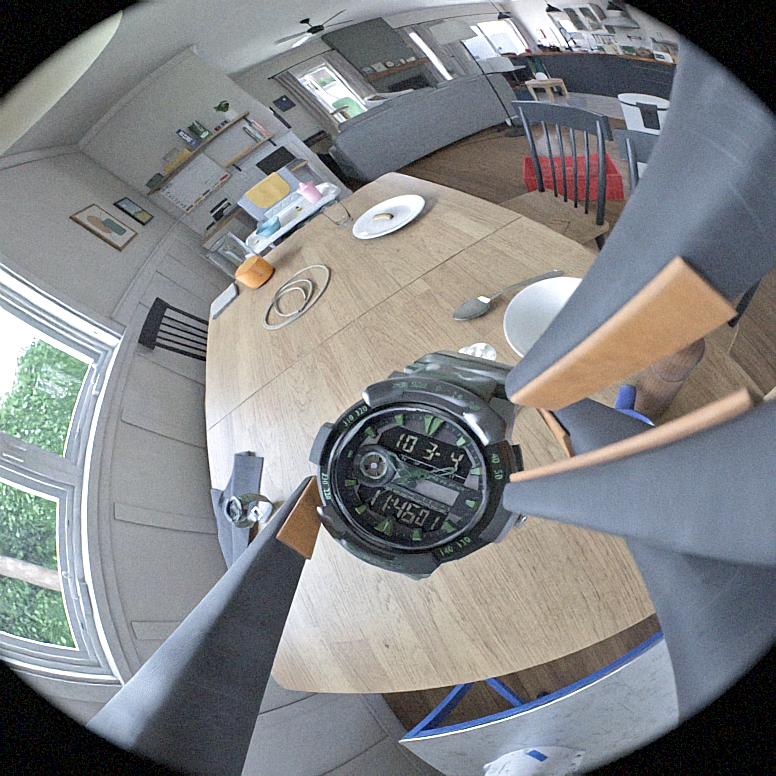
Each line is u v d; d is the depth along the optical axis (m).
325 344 0.625
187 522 0.861
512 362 0.410
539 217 0.873
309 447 0.521
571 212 0.813
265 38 1.373
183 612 0.573
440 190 0.715
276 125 1.944
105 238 1.255
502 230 0.533
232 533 0.503
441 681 0.225
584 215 0.781
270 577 0.053
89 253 1.110
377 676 0.261
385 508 0.071
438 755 0.141
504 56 2.070
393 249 0.670
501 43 3.612
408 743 0.186
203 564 0.786
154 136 1.520
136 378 1.085
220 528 0.524
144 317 1.334
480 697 0.546
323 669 0.295
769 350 0.552
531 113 0.608
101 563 0.480
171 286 1.714
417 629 0.289
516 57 2.070
